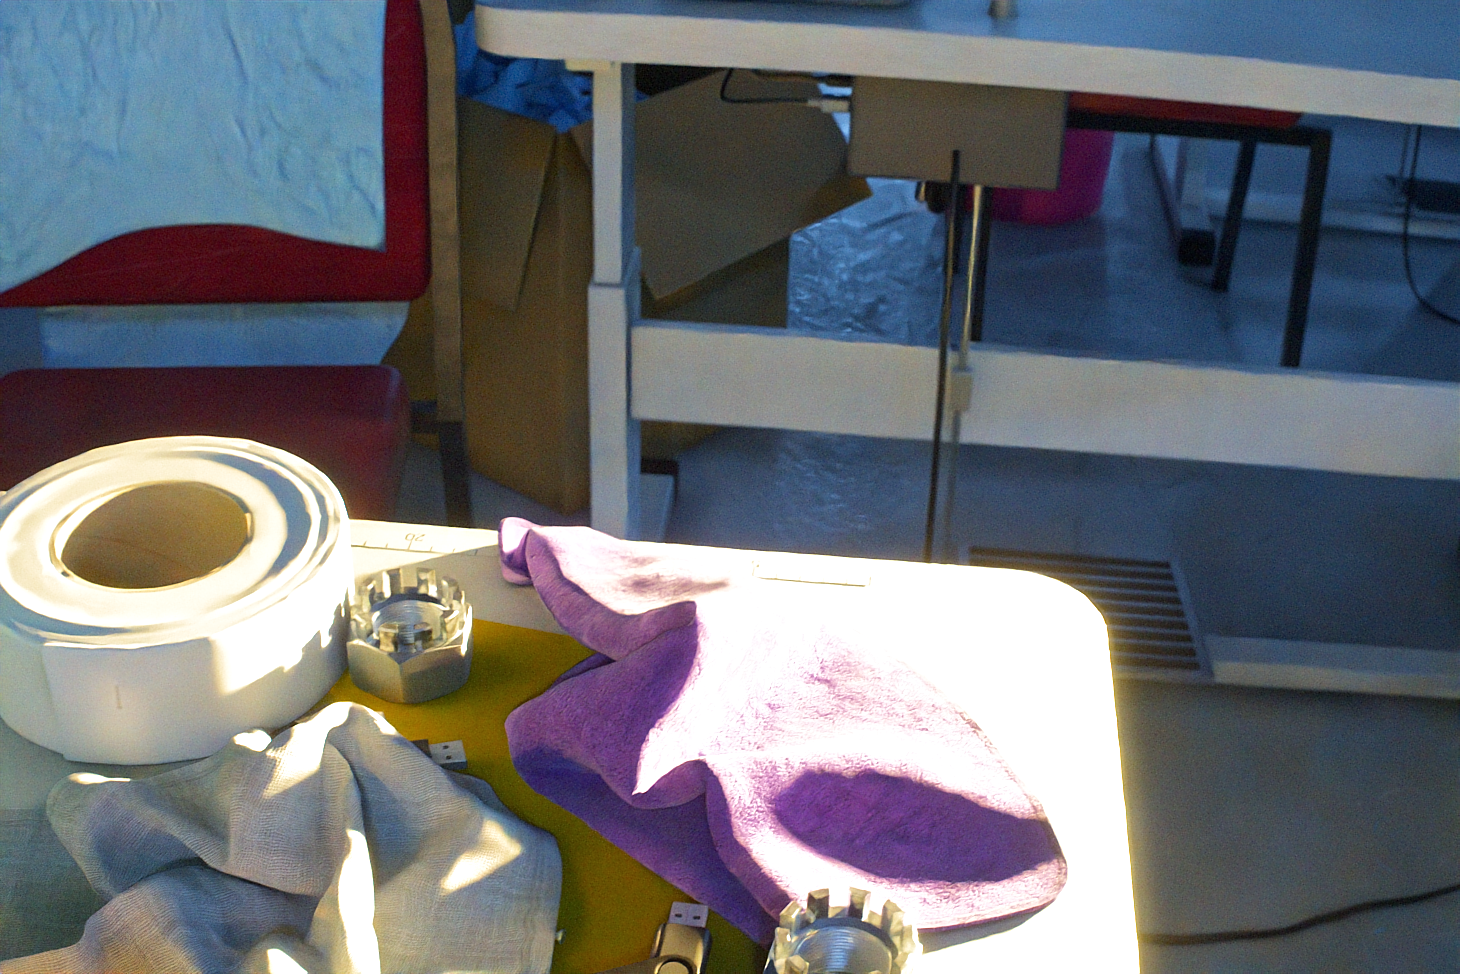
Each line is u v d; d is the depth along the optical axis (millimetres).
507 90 2251
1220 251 2817
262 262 1536
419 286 1551
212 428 1467
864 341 1799
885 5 1506
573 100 2205
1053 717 735
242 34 1462
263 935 611
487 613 787
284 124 1495
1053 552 2153
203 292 1543
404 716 728
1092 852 669
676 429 2384
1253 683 1993
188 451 788
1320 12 1563
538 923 629
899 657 760
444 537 835
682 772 665
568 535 801
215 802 654
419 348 2336
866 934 603
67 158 1496
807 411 1842
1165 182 3157
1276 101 1454
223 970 590
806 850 657
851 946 609
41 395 1509
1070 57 1457
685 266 2079
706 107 2160
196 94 1482
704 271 2095
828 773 675
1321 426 1787
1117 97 2235
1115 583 2072
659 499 2228
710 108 2163
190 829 626
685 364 1830
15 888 631
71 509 748
